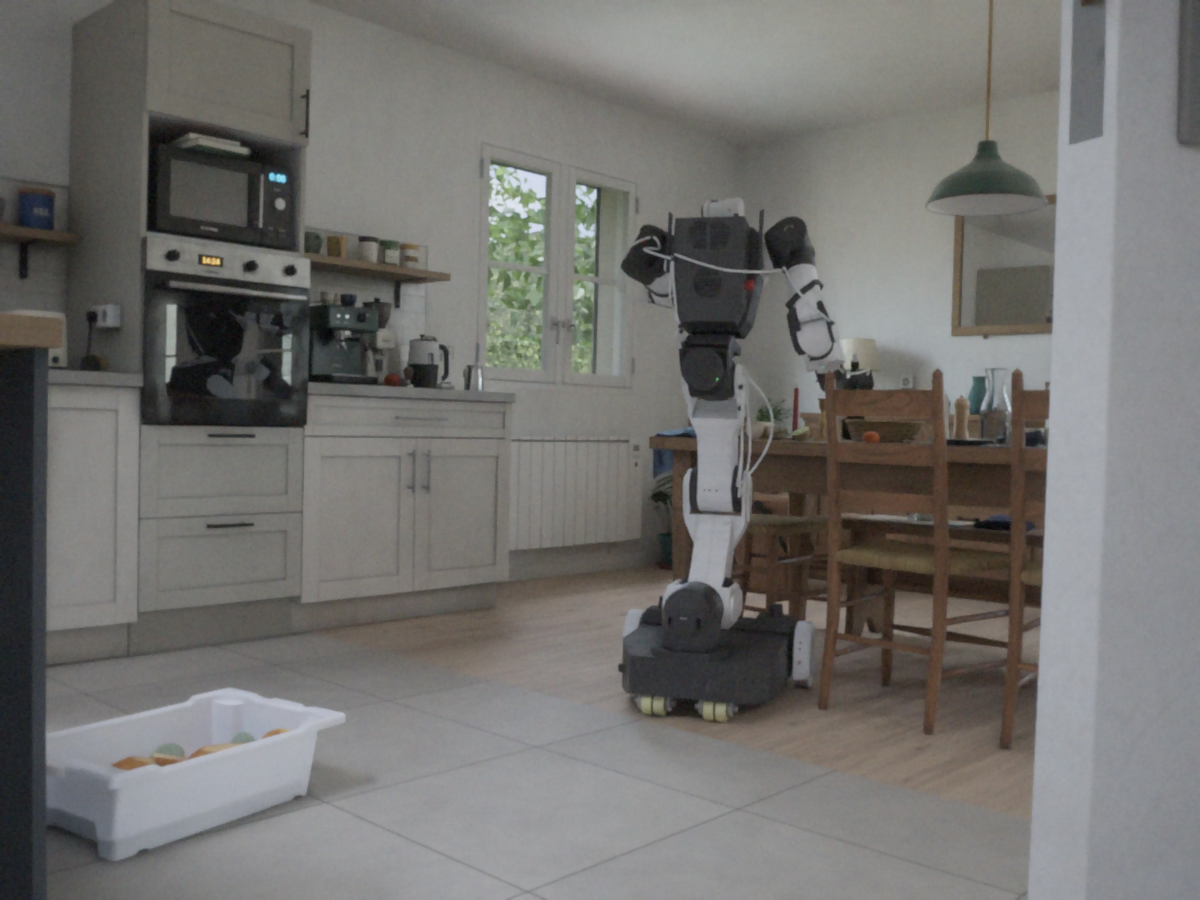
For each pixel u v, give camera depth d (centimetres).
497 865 198.7
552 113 563.6
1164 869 58.2
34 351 144.7
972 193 340.1
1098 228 55.9
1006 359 567.6
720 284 311.9
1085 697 56.4
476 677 345.2
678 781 248.9
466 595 465.2
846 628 425.9
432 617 448.2
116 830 193.8
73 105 389.2
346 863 197.6
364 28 479.8
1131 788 57.0
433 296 513.5
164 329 355.7
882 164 614.4
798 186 651.6
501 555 469.1
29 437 145.9
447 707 308.0
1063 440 58.0
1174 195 56.5
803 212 649.4
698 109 603.5
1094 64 56.2
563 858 202.8
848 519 423.4
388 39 489.1
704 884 192.7
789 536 446.4
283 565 394.5
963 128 582.2
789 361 656.7
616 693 329.4
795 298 312.2
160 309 354.5
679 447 384.8
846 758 269.4
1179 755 58.2
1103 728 56.1
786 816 227.8
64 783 207.8
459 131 520.4
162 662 353.0
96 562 346.0
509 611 467.4
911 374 603.7
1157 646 57.3
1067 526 57.7
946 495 290.4
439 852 204.0
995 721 307.1
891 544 335.6
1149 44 55.5
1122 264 55.3
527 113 551.1
